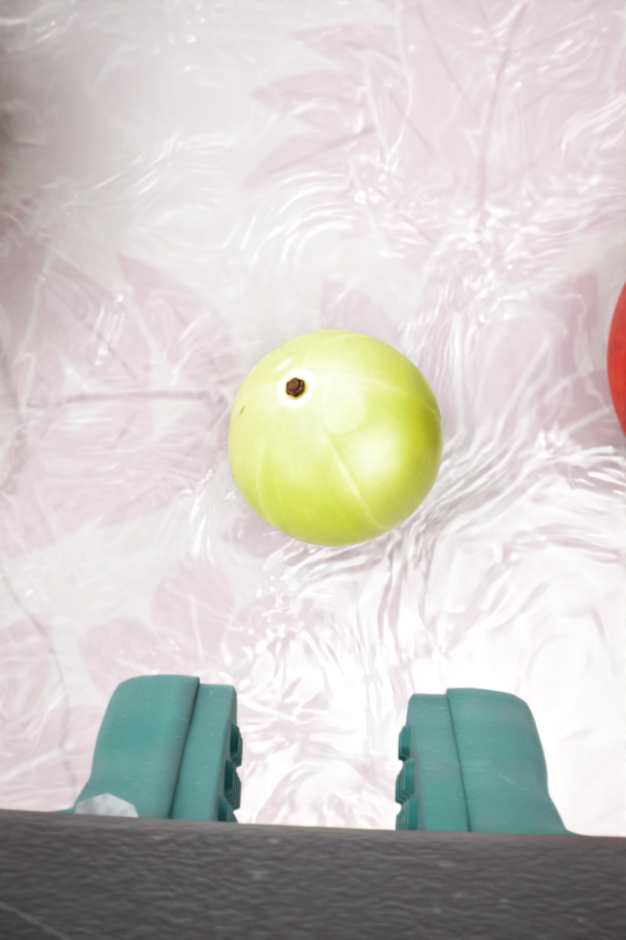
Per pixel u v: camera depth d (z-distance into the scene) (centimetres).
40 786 33.8
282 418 30.8
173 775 13.9
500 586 34.2
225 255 33.7
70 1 33.4
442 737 15.1
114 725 15.1
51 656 33.8
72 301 33.6
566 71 34.0
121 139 33.5
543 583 34.3
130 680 16.2
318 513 30.9
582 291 34.1
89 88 33.4
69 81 33.4
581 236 34.1
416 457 31.0
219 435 33.8
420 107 33.8
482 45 33.9
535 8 33.9
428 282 33.9
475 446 34.1
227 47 33.6
